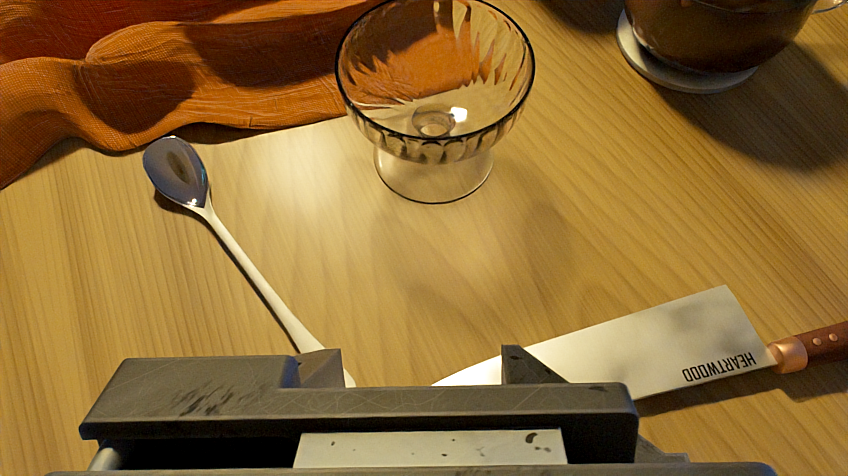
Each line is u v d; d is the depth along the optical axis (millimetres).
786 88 410
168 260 354
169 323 336
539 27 437
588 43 430
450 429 105
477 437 103
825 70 417
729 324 326
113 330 335
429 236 360
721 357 317
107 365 326
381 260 353
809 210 367
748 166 382
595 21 439
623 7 446
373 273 349
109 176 381
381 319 337
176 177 373
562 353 323
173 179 372
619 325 330
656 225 363
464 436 104
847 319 335
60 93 381
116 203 372
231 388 112
